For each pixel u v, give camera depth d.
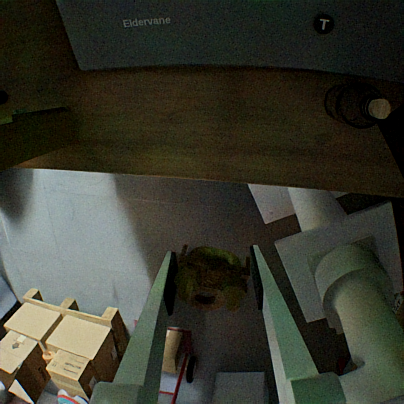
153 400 0.077
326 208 0.581
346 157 0.278
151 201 1.353
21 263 1.765
